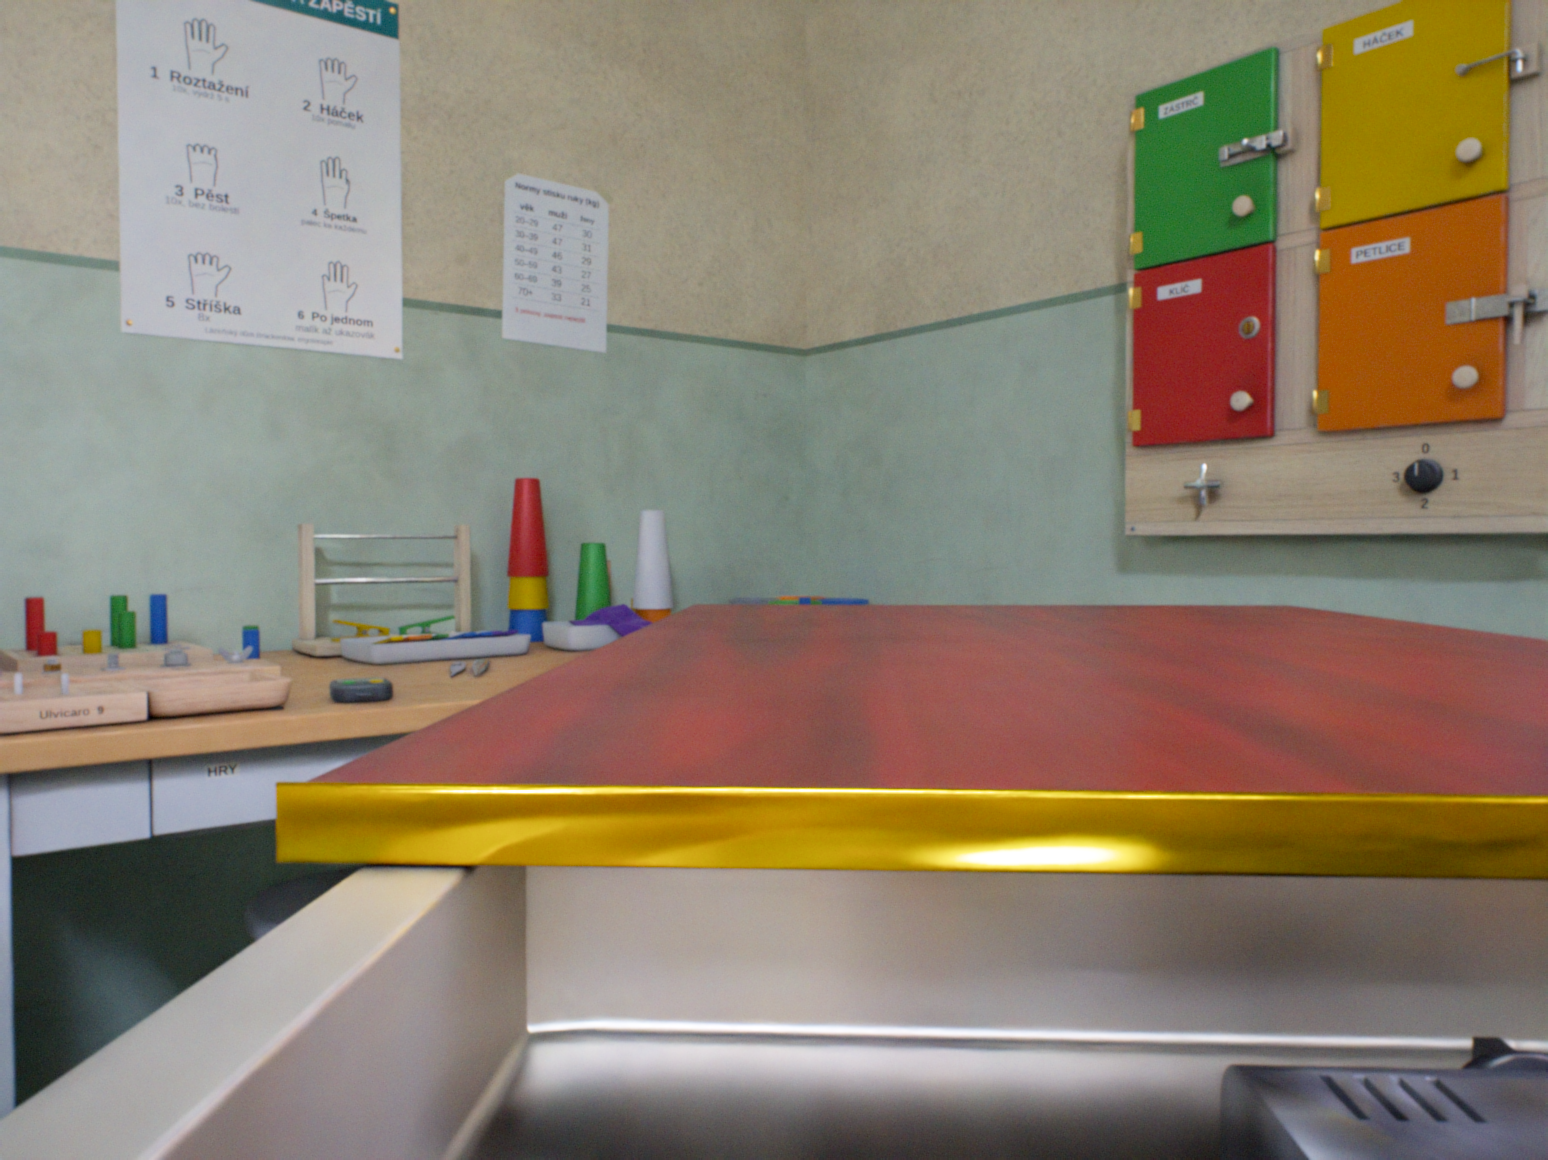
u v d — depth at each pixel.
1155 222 1.699
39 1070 1.680
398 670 1.561
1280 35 1.654
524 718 0.400
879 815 0.278
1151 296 1.707
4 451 1.637
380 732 1.200
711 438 2.362
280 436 1.860
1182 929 0.335
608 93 2.202
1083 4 1.920
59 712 1.056
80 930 1.707
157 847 1.766
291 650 1.857
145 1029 0.192
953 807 0.277
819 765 0.314
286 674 1.515
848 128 2.383
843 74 2.392
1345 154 1.480
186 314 1.771
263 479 1.846
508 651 1.750
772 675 0.529
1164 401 1.693
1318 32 1.520
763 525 2.447
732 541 2.400
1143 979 0.336
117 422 1.721
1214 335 1.628
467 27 2.032
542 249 2.125
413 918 0.251
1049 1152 0.276
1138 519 1.750
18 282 1.643
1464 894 0.330
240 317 1.817
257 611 1.845
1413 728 0.376
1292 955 0.333
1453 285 1.382
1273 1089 0.229
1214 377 1.630
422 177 1.990
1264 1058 0.326
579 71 2.164
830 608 1.072
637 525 2.262
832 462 2.442
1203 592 1.767
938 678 0.516
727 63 2.365
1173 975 0.335
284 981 0.213
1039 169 1.998
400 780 0.295
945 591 2.192
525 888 0.340
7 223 1.633
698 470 2.345
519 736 0.362
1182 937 0.335
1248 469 1.609
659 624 0.863
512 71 2.084
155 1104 0.166
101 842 1.085
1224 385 1.618
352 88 1.913
